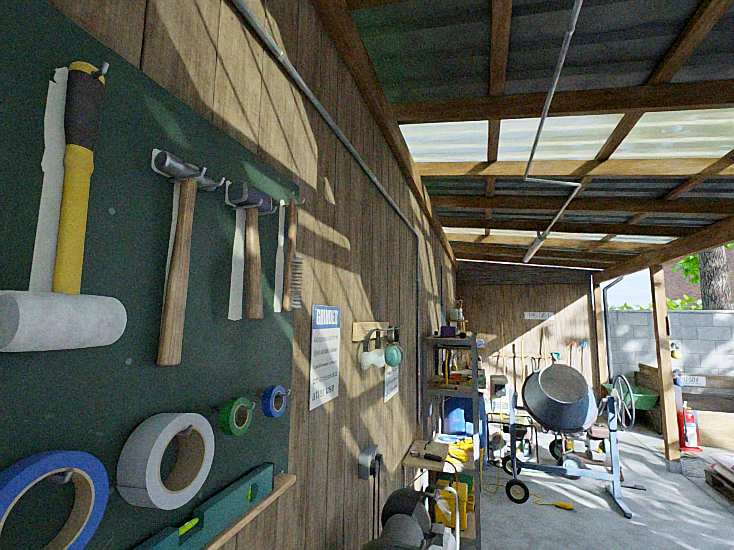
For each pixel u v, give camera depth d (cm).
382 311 178.3
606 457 373.2
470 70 174.1
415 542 102.8
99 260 44.2
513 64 166.5
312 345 102.3
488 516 295.0
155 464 43.7
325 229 114.8
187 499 47.6
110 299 40.0
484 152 257.5
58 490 39.3
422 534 109.5
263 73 83.3
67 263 36.7
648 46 146.8
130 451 44.2
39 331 32.5
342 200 129.5
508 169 255.3
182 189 54.4
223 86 70.0
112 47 48.7
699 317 590.7
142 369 49.4
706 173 218.0
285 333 85.6
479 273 707.2
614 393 330.7
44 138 38.9
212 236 63.0
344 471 125.0
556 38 151.8
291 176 94.8
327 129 118.4
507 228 402.7
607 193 304.3
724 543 263.5
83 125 38.7
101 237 44.5
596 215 370.1
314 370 103.1
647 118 194.6
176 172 52.6
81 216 38.2
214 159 64.0
